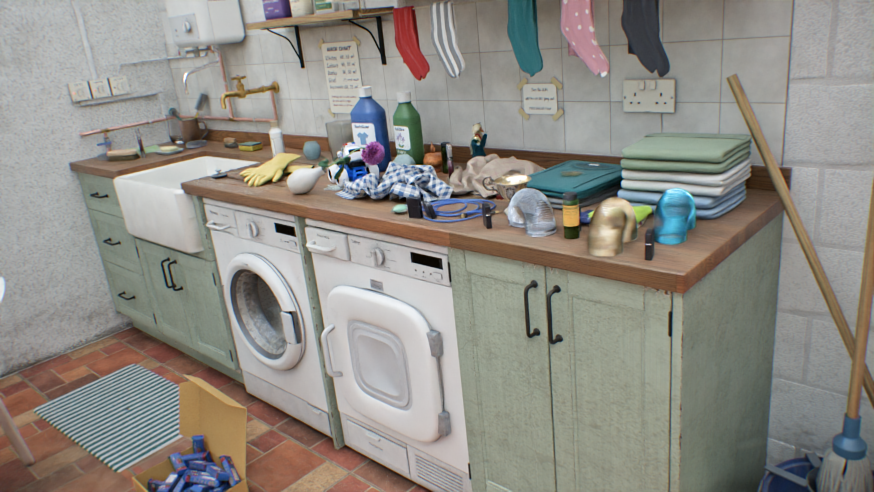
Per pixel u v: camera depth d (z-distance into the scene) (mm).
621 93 1856
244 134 3208
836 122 1535
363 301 1941
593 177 1747
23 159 3092
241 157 2955
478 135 2049
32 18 3034
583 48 1608
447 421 1886
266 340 2543
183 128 3325
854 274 1609
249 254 2347
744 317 1564
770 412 1859
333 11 2399
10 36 2982
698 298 1330
